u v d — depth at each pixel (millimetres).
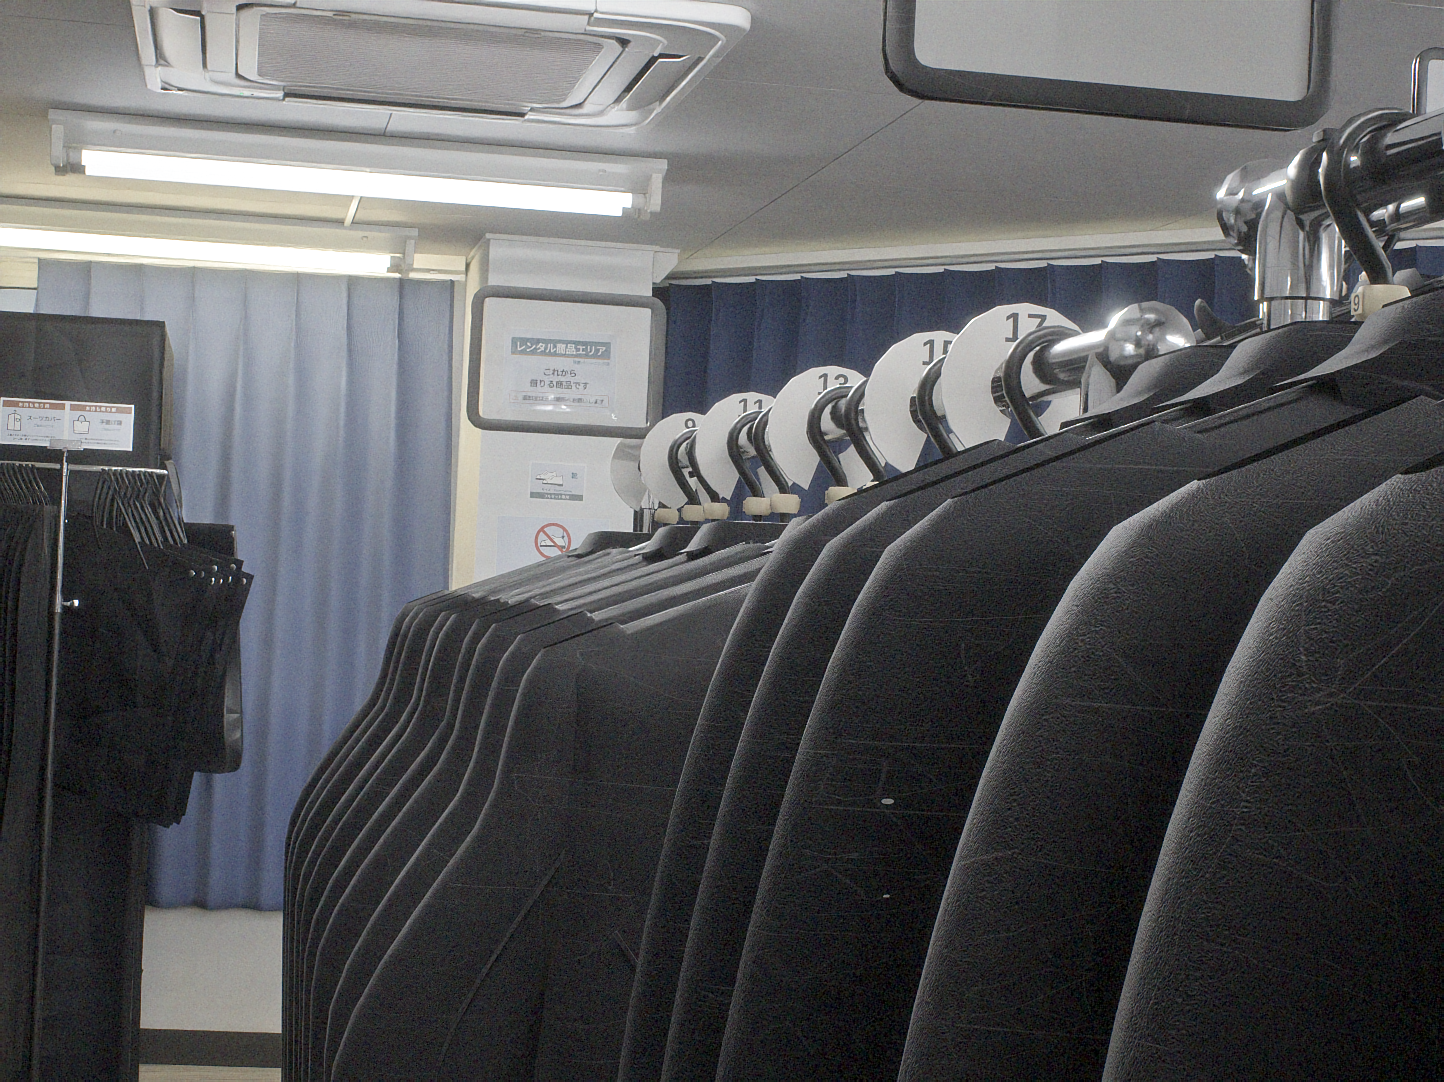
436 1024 1030
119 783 5533
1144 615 478
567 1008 1029
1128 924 474
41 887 5531
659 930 753
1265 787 381
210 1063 6920
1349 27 3719
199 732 5510
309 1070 1311
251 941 6941
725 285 6710
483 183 5095
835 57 4093
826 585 684
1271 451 512
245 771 6899
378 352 6947
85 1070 5930
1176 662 477
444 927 1031
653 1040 750
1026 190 5338
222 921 6937
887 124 4675
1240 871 380
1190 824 391
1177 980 382
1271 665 389
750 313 6671
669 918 752
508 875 1032
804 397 1496
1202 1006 379
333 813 1636
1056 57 851
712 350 6695
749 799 679
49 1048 5906
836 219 5881
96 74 4526
